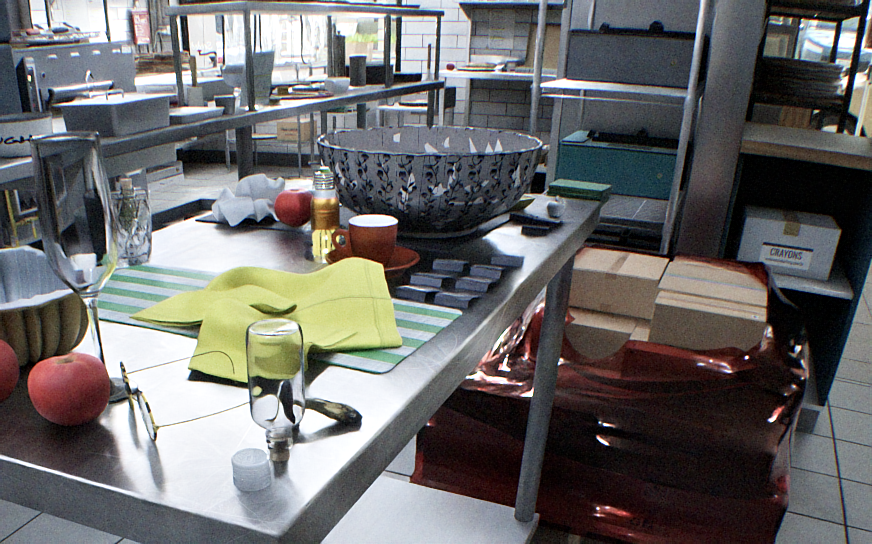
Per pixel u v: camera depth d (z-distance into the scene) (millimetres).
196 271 991
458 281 911
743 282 1922
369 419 624
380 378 691
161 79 6051
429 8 5912
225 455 580
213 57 6677
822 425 2561
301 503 522
